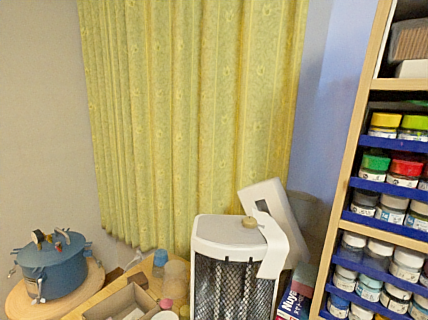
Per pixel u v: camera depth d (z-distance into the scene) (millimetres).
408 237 353
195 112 922
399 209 370
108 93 1066
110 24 961
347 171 370
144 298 733
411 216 357
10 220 1041
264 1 658
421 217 349
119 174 1192
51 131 1105
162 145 990
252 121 745
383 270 403
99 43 1036
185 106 889
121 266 1593
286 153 714
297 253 639
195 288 541
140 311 724
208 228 534
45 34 1017
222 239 496
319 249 829
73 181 1239
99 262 1008
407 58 328
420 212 344
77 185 1261
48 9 1011
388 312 389
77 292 960
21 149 1023
